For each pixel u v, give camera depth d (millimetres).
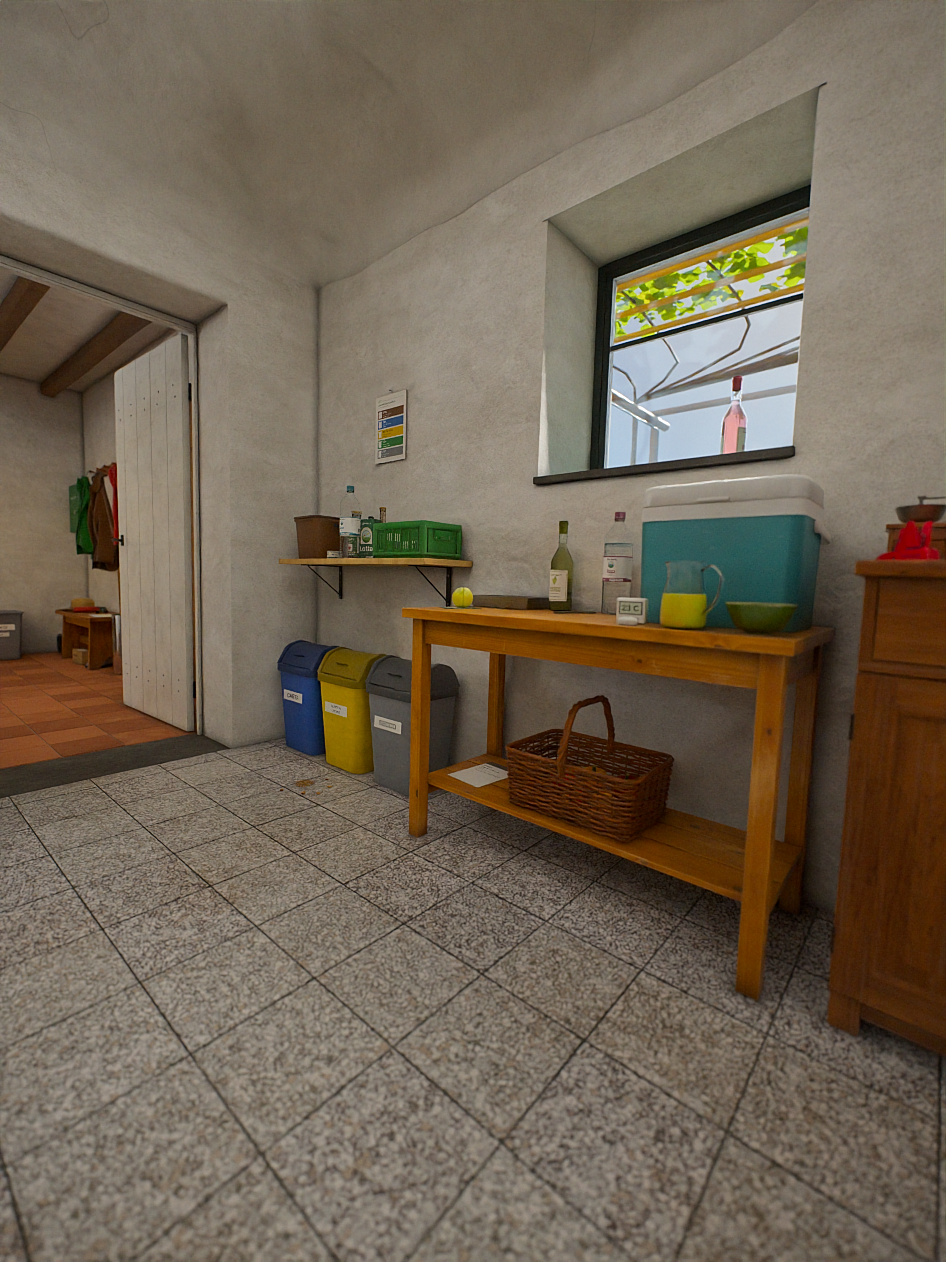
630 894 1489
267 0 1768
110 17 1748
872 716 973
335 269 2659
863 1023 1068
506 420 2048
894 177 1278
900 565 922
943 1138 847
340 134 2147
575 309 2067
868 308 1321
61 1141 805
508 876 1562
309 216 2458
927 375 1255
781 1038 1026
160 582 2972
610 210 1840
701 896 1495
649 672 1247
